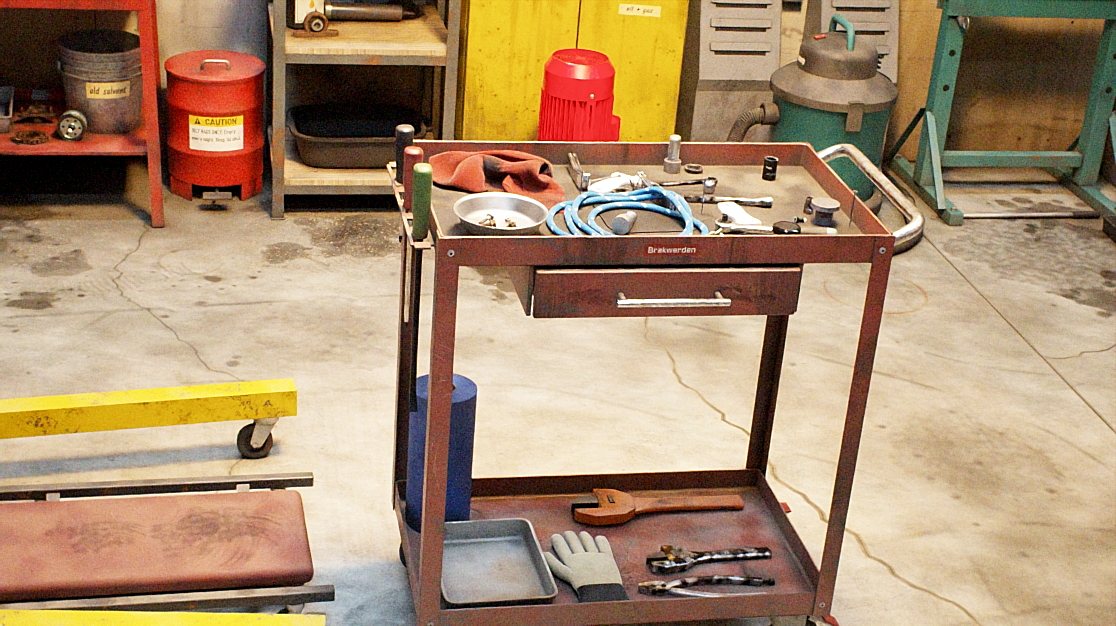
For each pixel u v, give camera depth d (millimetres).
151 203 4711
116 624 2831
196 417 3564
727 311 2749
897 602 3357
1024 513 3702
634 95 4927
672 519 3309
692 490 3411
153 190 4698
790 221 2896
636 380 4131
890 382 4224
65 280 4395
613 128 4743
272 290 4435
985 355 4405
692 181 3018
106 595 3182
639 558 3177
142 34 4529
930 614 3328
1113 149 5396
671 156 3053
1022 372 4331
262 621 2869
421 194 2630
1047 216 5326
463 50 4823
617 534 3246
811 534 3560
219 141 4856
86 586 3065
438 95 5289
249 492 3370
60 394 3855
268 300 4379
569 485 3354
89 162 5151
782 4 5374
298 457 3684
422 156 2737
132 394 3538
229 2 5043
